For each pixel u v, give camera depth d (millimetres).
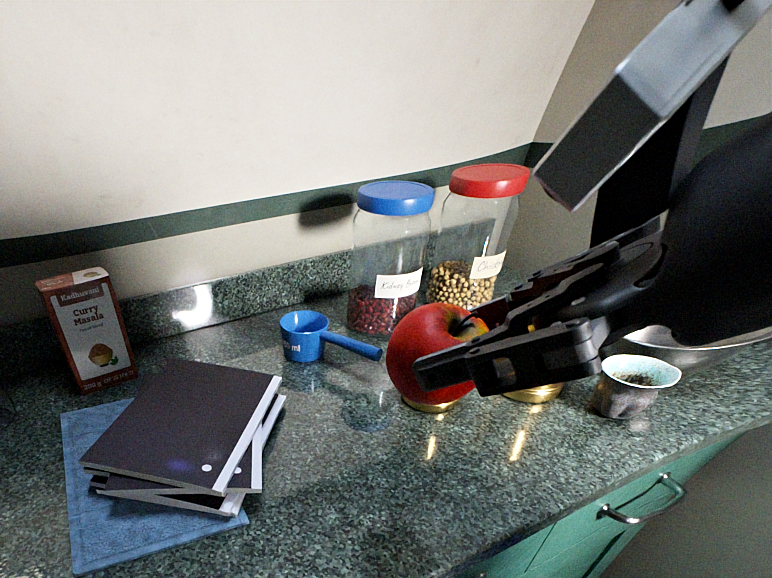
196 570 427
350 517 468
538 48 774
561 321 230
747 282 192
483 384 244
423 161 776
